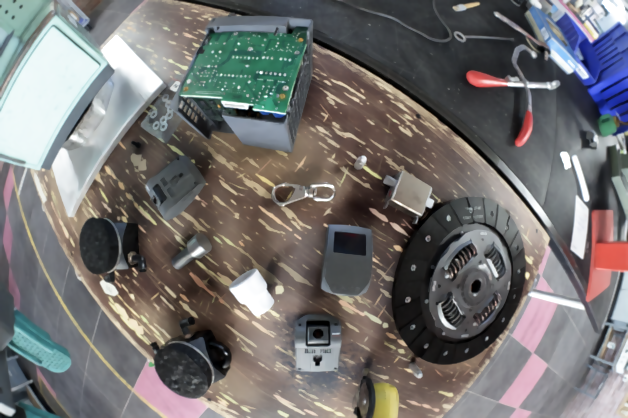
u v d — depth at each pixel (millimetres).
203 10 349
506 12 369
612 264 211
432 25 351
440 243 289
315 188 292
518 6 380
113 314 293
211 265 301
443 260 277
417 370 257
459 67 339
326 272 262
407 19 351
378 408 211
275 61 218
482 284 271
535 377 942
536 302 1020
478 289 274
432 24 351
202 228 306
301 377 284
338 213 306
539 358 965
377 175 310
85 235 240
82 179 298
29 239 1103
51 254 1089
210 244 298
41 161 218
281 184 303
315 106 321
